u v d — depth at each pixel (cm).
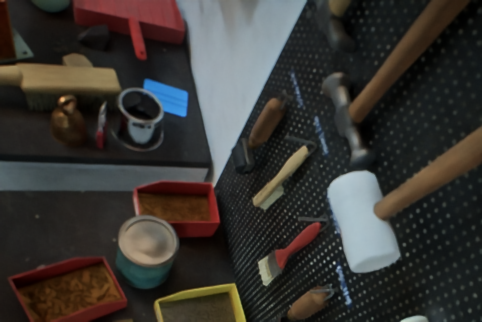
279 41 69.6
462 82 38.8
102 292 77.5
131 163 91.3
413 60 41.5
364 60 49.1
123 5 97.8
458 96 39.4
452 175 36.7
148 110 95.1
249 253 86.6
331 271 62.5
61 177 87.8
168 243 78.2
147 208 86.4
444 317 45.9
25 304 69.9
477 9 36.0
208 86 99.6
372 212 43.0
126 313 81.5
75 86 80.4
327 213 60.9
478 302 41.9
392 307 52.7
